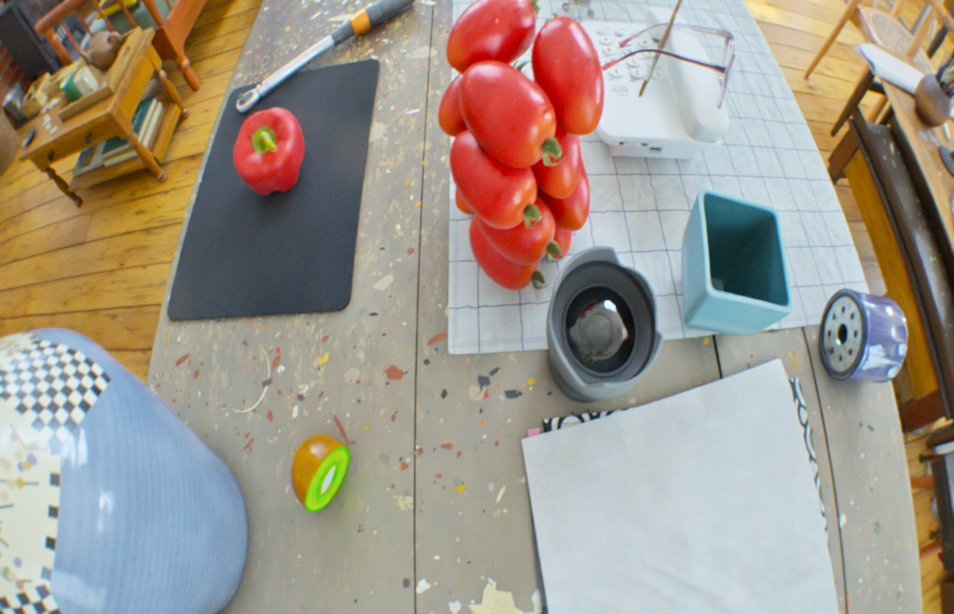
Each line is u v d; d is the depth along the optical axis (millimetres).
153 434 208
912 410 846
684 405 349
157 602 177
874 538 286
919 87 745
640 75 449
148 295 1300
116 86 1147
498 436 353
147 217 1439
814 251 403
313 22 584
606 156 455
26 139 1141
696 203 330
